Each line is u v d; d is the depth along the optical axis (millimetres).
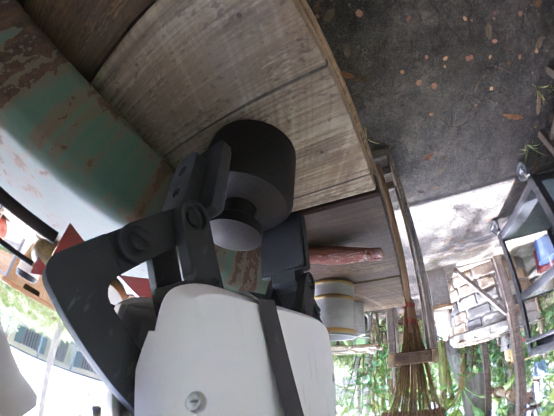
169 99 132
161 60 111
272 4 86
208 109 137
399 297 384
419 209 1390
